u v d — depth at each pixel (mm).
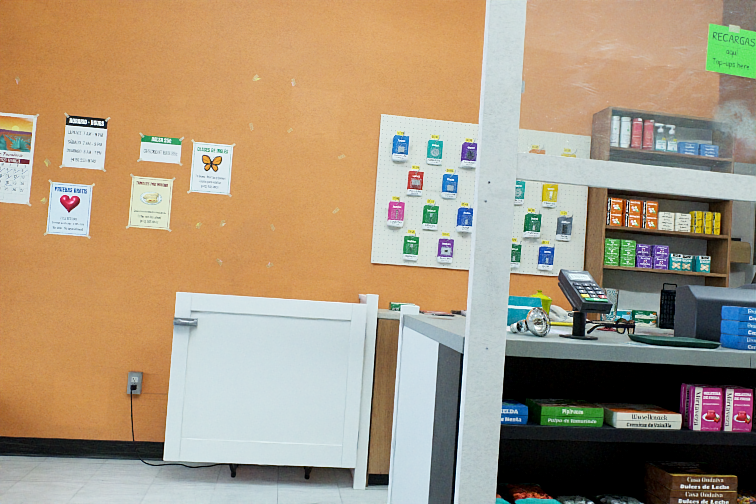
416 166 3716
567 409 1587
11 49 3427
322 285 3636
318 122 3656
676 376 1830
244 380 3163
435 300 3728
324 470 3512
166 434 3103
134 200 3499
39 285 3419
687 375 1835
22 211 3416
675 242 3946
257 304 3169
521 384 1763
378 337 3294
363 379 3255
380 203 3681
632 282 3899
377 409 3284
